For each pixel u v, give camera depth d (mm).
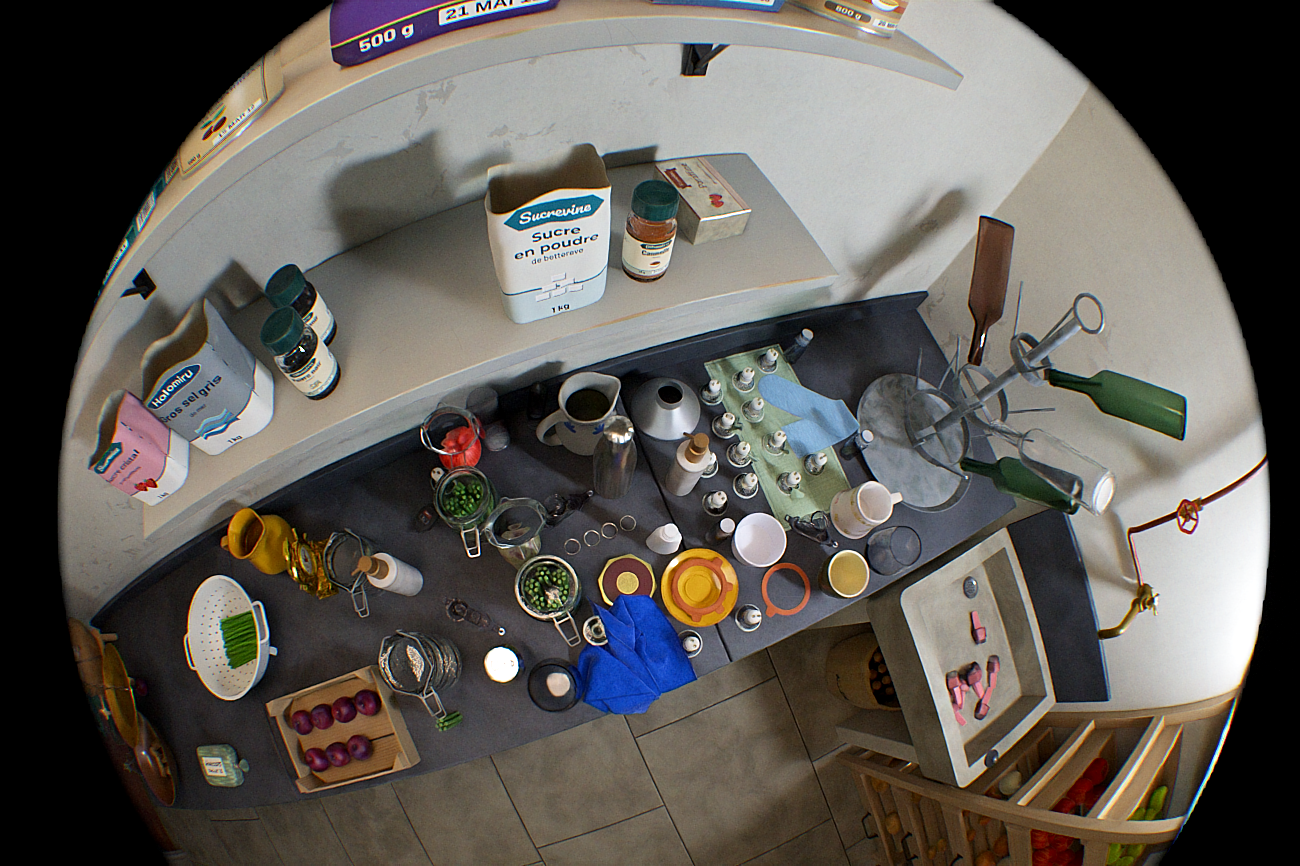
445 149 378
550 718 850
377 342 410
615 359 956
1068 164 524
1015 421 1019
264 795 697
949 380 1151
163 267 245
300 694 748
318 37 141
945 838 1272
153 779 535
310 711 772
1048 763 853
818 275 491
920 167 630
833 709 1763
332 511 880
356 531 879
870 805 1488
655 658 888
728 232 478
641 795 1607
